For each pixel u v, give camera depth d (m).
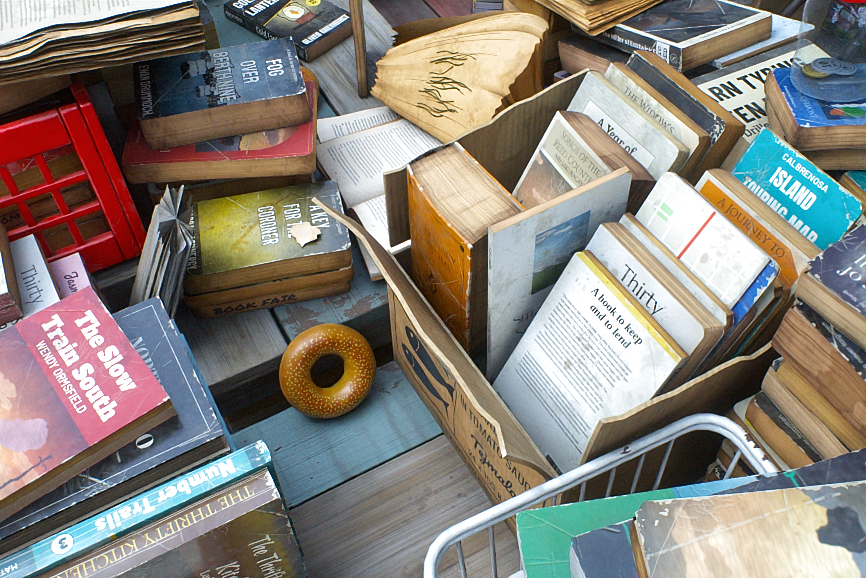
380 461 0.883
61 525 0.605
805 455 0.613
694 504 0.399
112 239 0.876
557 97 0.808
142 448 0.617
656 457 0.733
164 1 0.771
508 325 0.735
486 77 0.966
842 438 0.580
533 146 0.835
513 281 0.694
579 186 0.666
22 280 0.764
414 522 0.841
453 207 0.698
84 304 0.672
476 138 0.780
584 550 0.450
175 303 0.821
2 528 0.579
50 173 0.806
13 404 0.615
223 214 0.915
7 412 0.611
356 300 0.939
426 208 0.709
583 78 0.808
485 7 1.260
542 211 0.651
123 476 0.603
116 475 0.604
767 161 0.706
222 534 0.599
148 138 0.878
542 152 0.776
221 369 0.883
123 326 0.686
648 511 0.398
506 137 0.810
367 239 0.743
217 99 0.880
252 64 0.917
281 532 0.641
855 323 0.530
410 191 0.739
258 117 0.893
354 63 1.206
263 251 0.881
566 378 0.702
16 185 0.798
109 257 0.886
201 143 0.898
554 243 0.689
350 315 0.926
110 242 0.877
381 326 0.984
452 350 0.694
